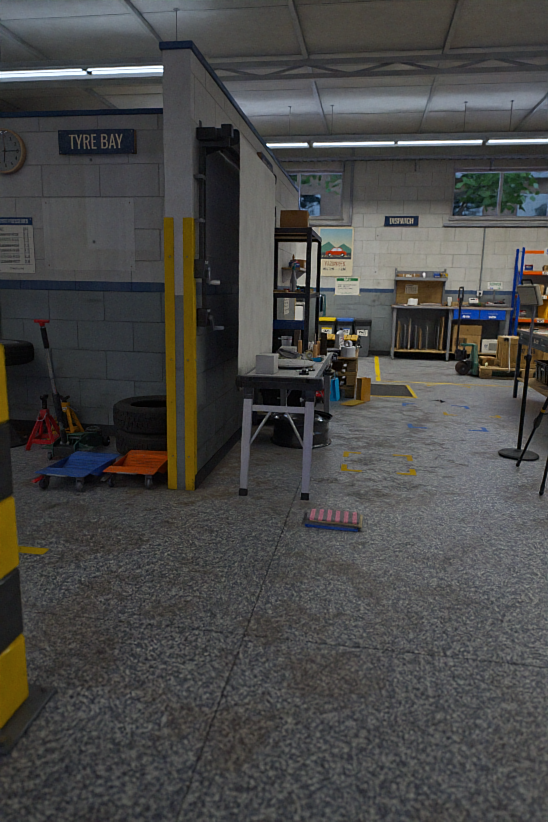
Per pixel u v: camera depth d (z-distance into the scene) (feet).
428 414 18.862
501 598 7.621
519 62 21.113
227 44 21.400
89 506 10.496
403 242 34.114
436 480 12.313
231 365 14.035
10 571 5.213
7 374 15.508
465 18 18.995
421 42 20.898
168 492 11.285
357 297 35.116
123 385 15.065
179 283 10.665
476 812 4.483
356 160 33.402
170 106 10.091
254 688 5.819
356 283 34.962
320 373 11.653
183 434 11.221
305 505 10.750
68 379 15.269
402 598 7.573
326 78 22.149
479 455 14.256
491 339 34.404
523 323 33.962
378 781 4.748
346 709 5.554
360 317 35.330
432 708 5.590
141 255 14.336
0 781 4.677
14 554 5.216
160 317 14.567
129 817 4.383
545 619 7.151
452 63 22.770
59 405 12.562
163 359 14.764
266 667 6.145
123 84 23.296
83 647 6.422
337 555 8.759
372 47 21.413
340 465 13.228
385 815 4.442
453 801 4.575
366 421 17.688
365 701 5.667
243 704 5.593
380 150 33.345
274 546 9.021
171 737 5.167
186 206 10.378
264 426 16.797
